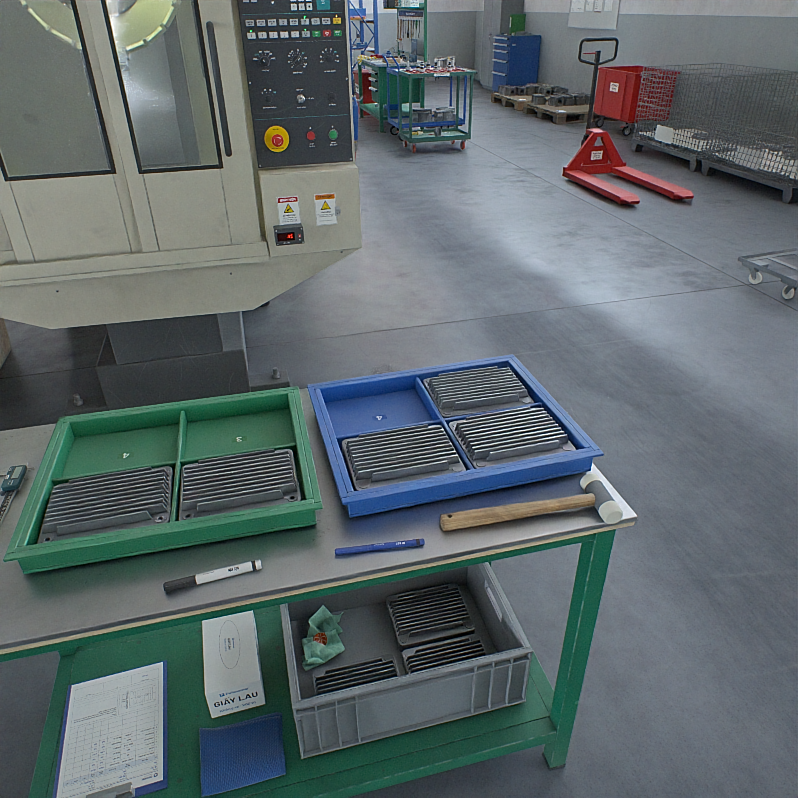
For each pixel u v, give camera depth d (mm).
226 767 1358
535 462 1135
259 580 982
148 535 996
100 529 1027
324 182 2221
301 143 2196
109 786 1342
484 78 13043
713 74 7648
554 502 1085
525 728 1438
